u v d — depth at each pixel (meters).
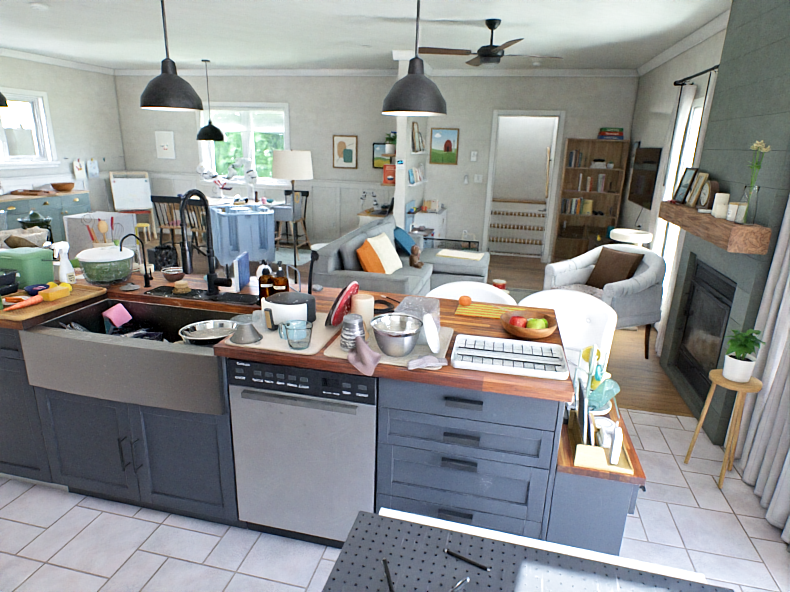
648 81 6.164
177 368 1.934
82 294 2.411
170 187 8.669
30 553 2.070
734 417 2.498
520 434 1.722
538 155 8.743
